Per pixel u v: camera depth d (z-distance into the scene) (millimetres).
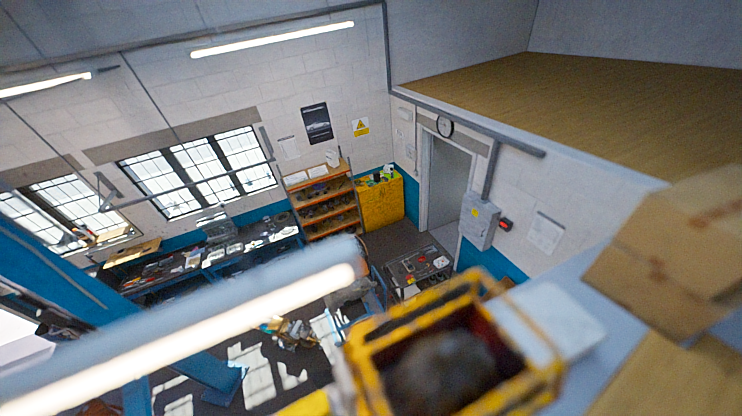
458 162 3981
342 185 4206
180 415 3000
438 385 648
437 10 3520
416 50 3729
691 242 880
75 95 2601
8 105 2417
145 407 1678
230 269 4462
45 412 1516
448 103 2960
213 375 2838
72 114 2674
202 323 529
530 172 2104
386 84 3846
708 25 2643
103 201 3259
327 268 574
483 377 710
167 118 3022
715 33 2620
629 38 3231
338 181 4322
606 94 2525
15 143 2629
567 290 1291
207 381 2762
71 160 2887
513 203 2398
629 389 909
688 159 1569
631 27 3179
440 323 1049
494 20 3934
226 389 3039
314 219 4211
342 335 3093
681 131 1822
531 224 2288
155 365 3513
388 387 795
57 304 1598
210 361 2789
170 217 3792
